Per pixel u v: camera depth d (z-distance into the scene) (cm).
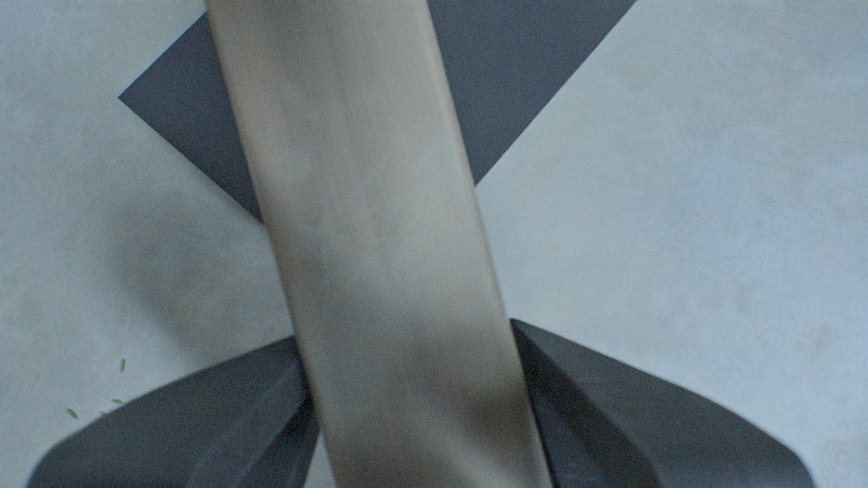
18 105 25.9
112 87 25.9
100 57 26.3
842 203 23.7
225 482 7.8
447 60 25.4
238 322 23.4
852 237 23.4
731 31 25.6
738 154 24.4
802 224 23.6
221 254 24.0
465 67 25.3
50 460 6.9
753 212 23.8
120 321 23.5
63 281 24.0
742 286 23.1
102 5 26.9
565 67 25.1
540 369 11.7
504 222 24.0
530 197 24.2
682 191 24.1
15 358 23.3
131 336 23.4
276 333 23.2
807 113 24.7
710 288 23.1
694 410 8.4
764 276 23.2
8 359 23.3
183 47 25.9
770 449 7.2
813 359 22.4
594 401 8.9
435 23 25.8
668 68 25.3
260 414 8.9
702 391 22.3
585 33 25.5
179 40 26.0
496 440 10.5
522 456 10.5
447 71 25.2
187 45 25.9
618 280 23.3
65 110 25.7
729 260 23.4
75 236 24.4
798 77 25.1
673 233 23.7
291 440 11.5
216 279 23.8
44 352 23.3
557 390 10.6
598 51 25.6
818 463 21.6
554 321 23.0
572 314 23.1
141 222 24.5
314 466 22.1
